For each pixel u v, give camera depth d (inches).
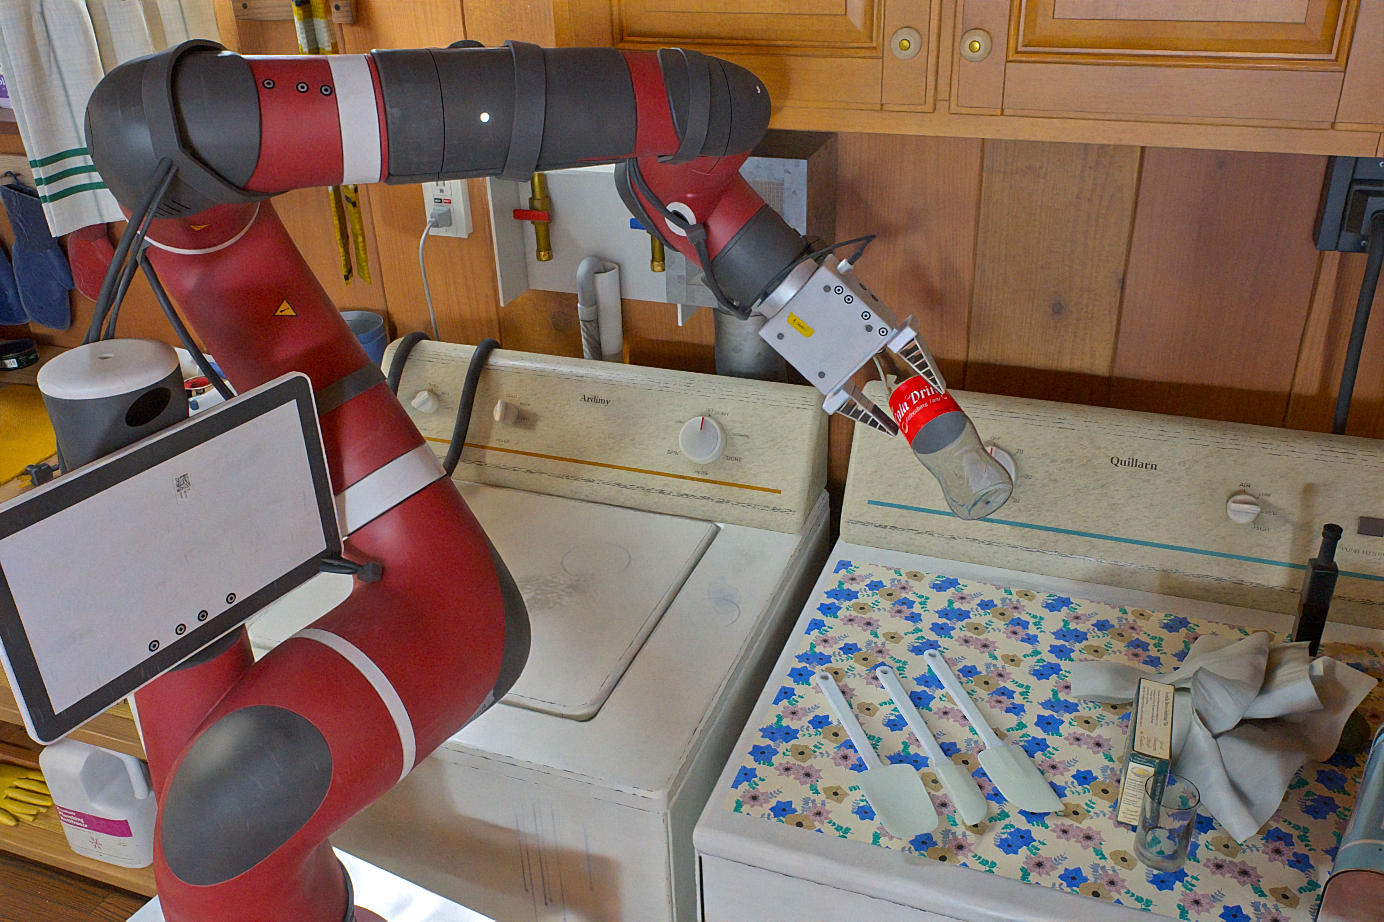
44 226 84.37
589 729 48.55
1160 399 64.14
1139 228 60.57
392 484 36.71
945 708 48.94
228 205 32.48
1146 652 51.89
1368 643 52.04
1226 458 55.06
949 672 50.50
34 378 86.52
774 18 49.90
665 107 34.88
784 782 45.46
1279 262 58.98
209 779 31.37
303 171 31.75
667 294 64.73
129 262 30.22
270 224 37.35
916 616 54.73
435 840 51.64
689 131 35.23
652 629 55.10
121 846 83.77
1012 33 46.86
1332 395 60.94
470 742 48.07
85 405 28.40
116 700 30.70
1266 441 54.73
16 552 27.50
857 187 64.71
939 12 47.60
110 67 59.38
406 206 75.44
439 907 44.17
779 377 67.00
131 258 30.20
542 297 74.95
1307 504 53.83
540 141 33.39
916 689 50.00
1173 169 58.76
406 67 32.00
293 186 32.32
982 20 46.94
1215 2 43.93
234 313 36.53
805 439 61.61
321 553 35.74
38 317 88.60
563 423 65.89
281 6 71.34
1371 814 37.16
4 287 88.22
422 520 36.89
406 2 69.11
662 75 34.96
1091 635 53.07
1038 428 57.79
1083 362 64.71
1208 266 60.23
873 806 43.17
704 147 36.05
